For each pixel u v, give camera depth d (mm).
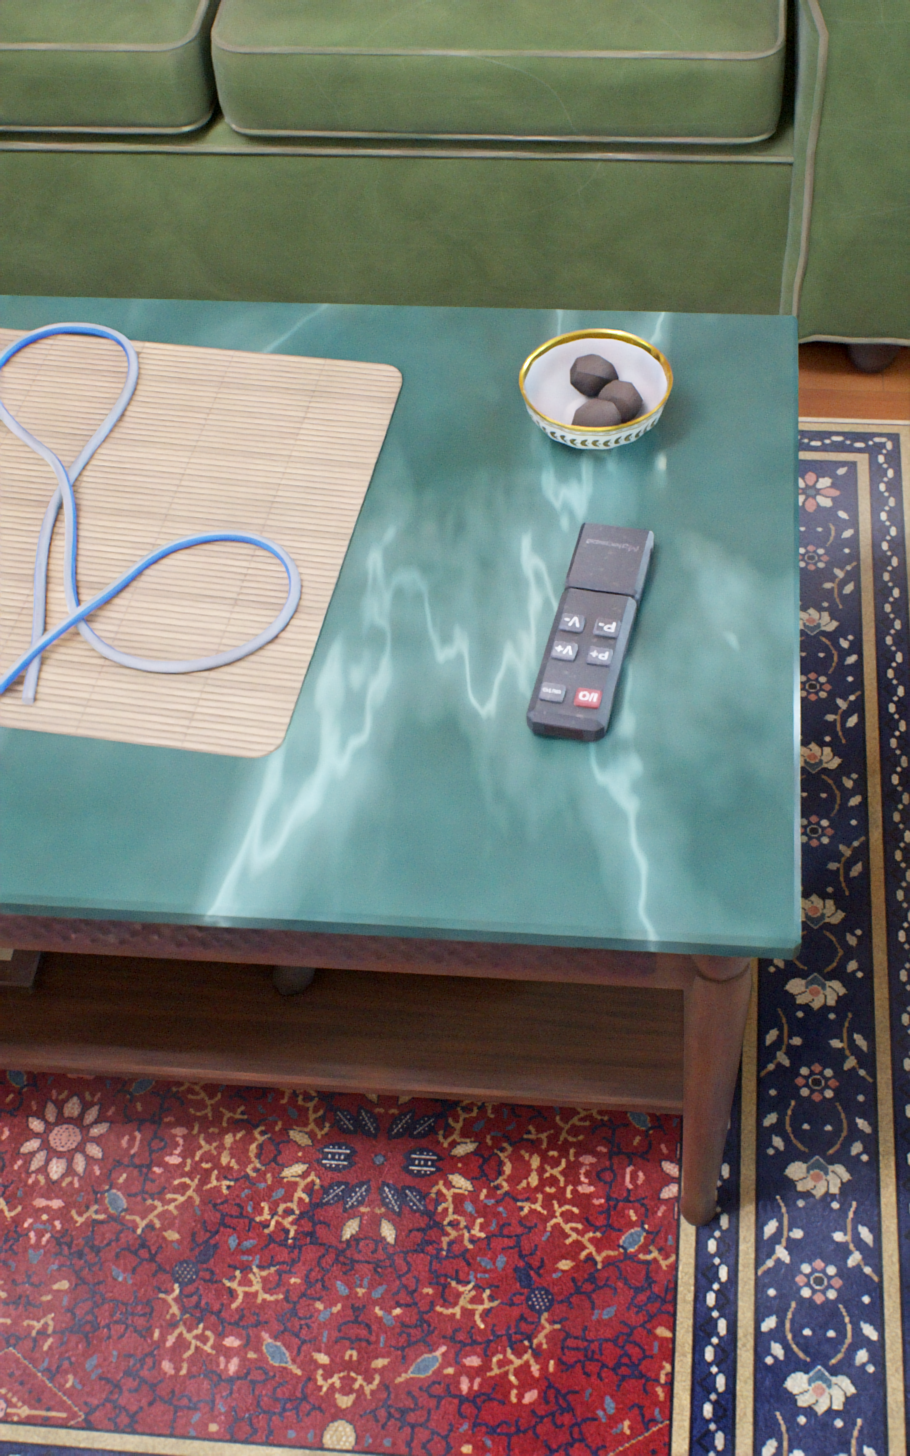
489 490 1332
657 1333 1402
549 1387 1381
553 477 1337
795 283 1909
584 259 1943
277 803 1170
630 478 1332
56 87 1830
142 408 1399
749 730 1188
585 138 1822
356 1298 1429
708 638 1237
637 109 1787
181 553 1304
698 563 1279
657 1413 1365
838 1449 1344
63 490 1330
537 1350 1398
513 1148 1499
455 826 1153
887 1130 1494
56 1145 1520
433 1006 1410
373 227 1935
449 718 1205
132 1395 1391
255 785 1179
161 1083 1550
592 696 1179
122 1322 1426
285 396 1399
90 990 1433
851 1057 1535
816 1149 1487
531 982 1419
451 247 1946
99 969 1444
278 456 1360
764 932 1095
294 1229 1466
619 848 1137
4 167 1926
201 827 1161
